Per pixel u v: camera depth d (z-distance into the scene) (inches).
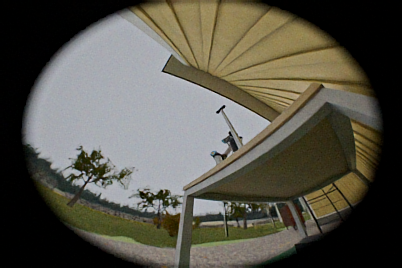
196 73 69.92
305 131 8.78
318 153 14.09
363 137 10.07
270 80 20.90
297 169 17.29
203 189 17.76
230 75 39.67
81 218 48.58
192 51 26.03
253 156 12.04
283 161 15.08
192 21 8.66
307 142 12.26
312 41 4.33
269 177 18.74
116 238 34.79
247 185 20.97
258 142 12.26
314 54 5.41
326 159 15.64
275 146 10.18
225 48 15.58
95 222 56.03
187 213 16.82
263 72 19.54
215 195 23.83
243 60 18.19
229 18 6.15
